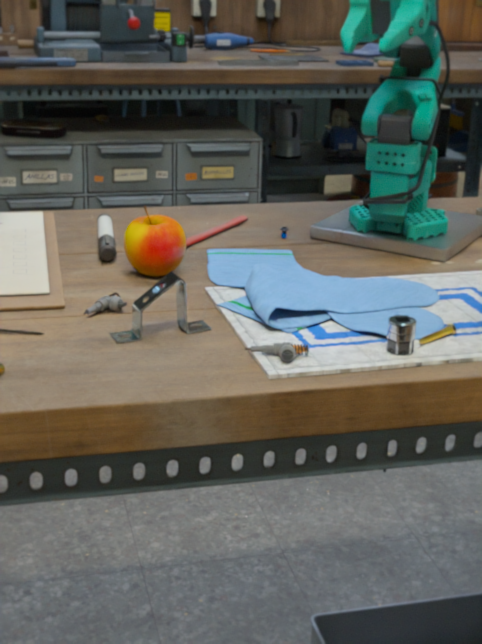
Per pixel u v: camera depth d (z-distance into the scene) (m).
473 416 0.794
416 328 0.857
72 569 2.062
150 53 2.624
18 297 0.907
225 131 2.779
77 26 2.706
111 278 0.978
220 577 2.052
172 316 0.885
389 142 1.038
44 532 2.186
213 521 2.248
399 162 1.034
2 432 0.704
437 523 2.267
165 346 0.820
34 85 2.494
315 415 0.759
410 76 1.112
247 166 2.718
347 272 1.018
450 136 6.534
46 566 2.069
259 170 2.730
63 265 1.012
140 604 1.961
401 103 1.080
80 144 2.668
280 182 5.114
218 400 0.735
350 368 0.780
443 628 1.496
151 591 2.001
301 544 2.173
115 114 5.332
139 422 0.726
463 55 3.037
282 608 1.963
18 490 0.736
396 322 0.798
